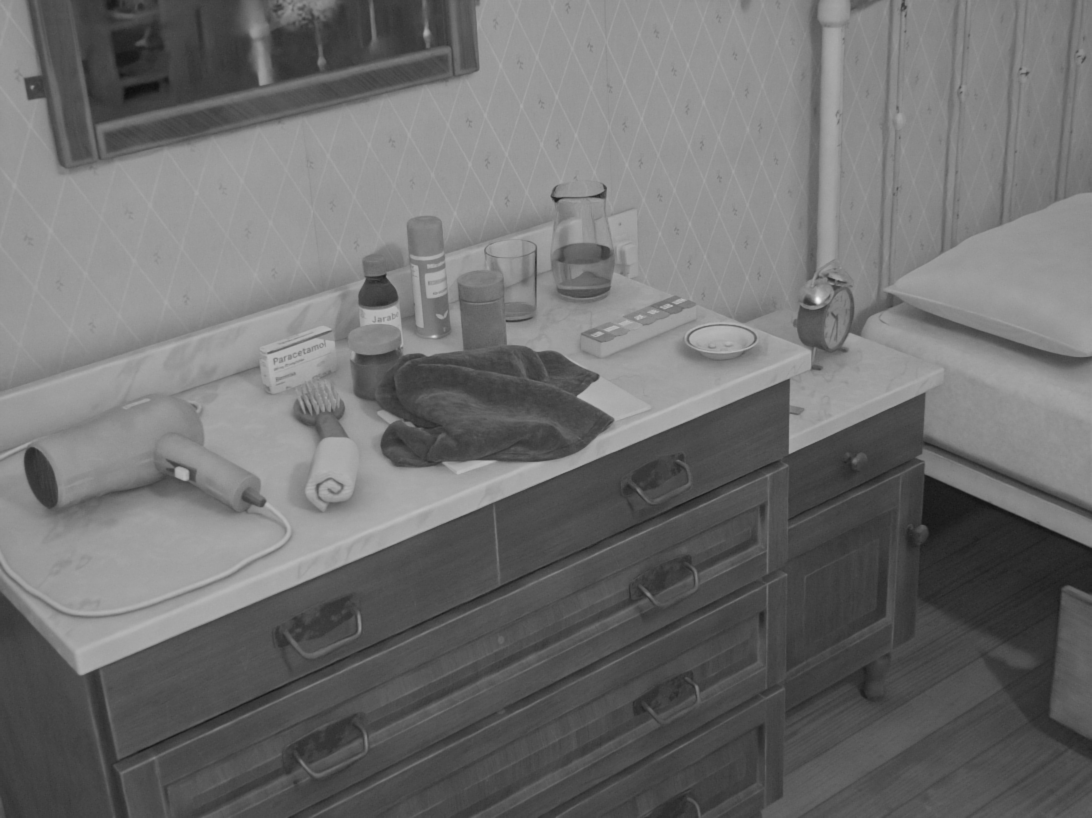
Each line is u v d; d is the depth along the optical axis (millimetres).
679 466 2064
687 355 2148
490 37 2300
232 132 2094
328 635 1799
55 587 1695
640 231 2606
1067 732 2787
